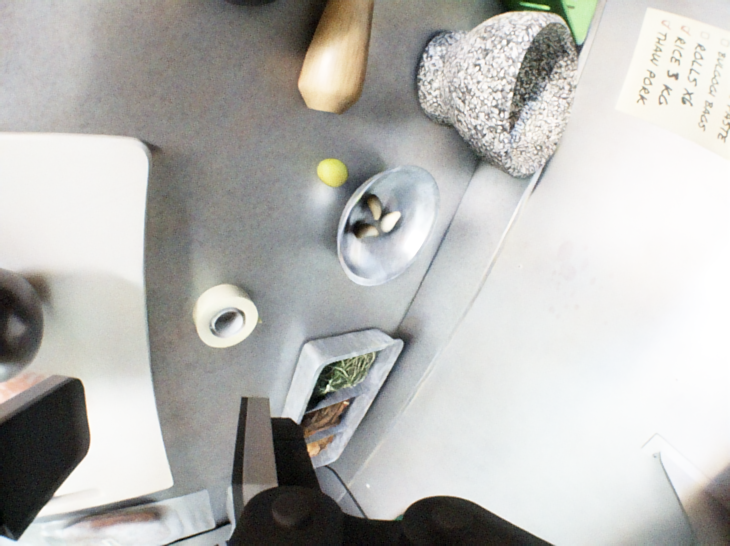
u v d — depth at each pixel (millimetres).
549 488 317
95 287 160
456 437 428
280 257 271
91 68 105
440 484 446
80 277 150
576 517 283
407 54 226
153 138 153
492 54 167
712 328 195
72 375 172
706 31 148
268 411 61
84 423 54
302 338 351
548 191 327
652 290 245
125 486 265
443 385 446
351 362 392
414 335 462
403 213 332
